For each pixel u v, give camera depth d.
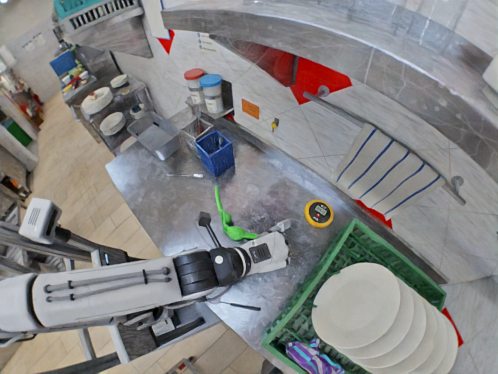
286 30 0.153
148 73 1.185
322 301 0.518
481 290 0.343
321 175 0.727
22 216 1.593
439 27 0.167
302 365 0.394
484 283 0.345
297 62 0.448
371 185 0.486
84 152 2.104
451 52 0.180
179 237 0.664
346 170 0.518
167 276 0.250
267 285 0.586
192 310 1.127
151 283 0.229
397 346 0.316
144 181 0.785
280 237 0.385
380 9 0.217
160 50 0.849
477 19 0.112
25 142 2.296
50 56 2.739
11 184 1.503
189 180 0.785
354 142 0.431
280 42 0.169
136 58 1.137
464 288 0.423
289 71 0.466
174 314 1.078
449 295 0.475
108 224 1.594
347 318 0.417
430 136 0.326
